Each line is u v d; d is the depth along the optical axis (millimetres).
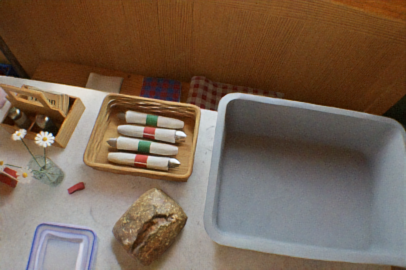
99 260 655
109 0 972
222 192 742
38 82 876
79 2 998
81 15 1058
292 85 1229
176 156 781
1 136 784
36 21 1118
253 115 757
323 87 1205
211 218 569
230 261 670
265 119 764
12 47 1309
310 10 855
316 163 796
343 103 1282
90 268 586
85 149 708
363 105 1266
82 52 1272
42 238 607
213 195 590
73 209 705
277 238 697
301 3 838
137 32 1097
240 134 826
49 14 1072
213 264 665
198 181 756
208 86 1226
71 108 771
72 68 1276
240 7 894
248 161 787
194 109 796
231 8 921
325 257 545
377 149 770
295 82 1207
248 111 745
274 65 1133
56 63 1286
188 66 1230
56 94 782
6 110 824
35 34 1198
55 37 1201
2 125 735
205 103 1184
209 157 790
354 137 774
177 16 990
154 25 1048
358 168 796
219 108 692
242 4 883
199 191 743
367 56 992
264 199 740
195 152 795
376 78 1086
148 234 614
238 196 740
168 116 839
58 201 712
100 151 775
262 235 698
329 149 819
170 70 1279
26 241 660
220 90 1250
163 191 738
